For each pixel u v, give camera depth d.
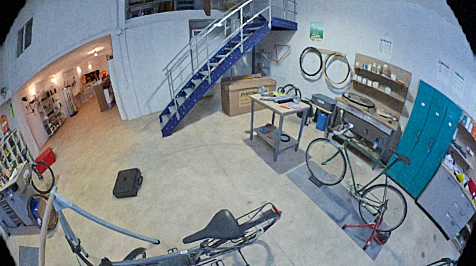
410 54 1.139
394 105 1.802
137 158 2.507
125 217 1.523
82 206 1.481
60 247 0.770
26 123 1.704
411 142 1.367
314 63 3.222
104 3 1.854
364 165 2.215
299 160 2.440
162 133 3.060
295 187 1.986
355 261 0.992
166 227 1.503
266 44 4.437
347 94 2.733
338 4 1.930
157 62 3.594
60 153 2.519
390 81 1.735
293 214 1.645
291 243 1.346
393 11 0.992
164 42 3.393
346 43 2.276
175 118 3.043
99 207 1.555
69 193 1.598
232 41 3.391
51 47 1.436
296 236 1.407
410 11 0.651
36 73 1.404
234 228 0.632
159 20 2.971
